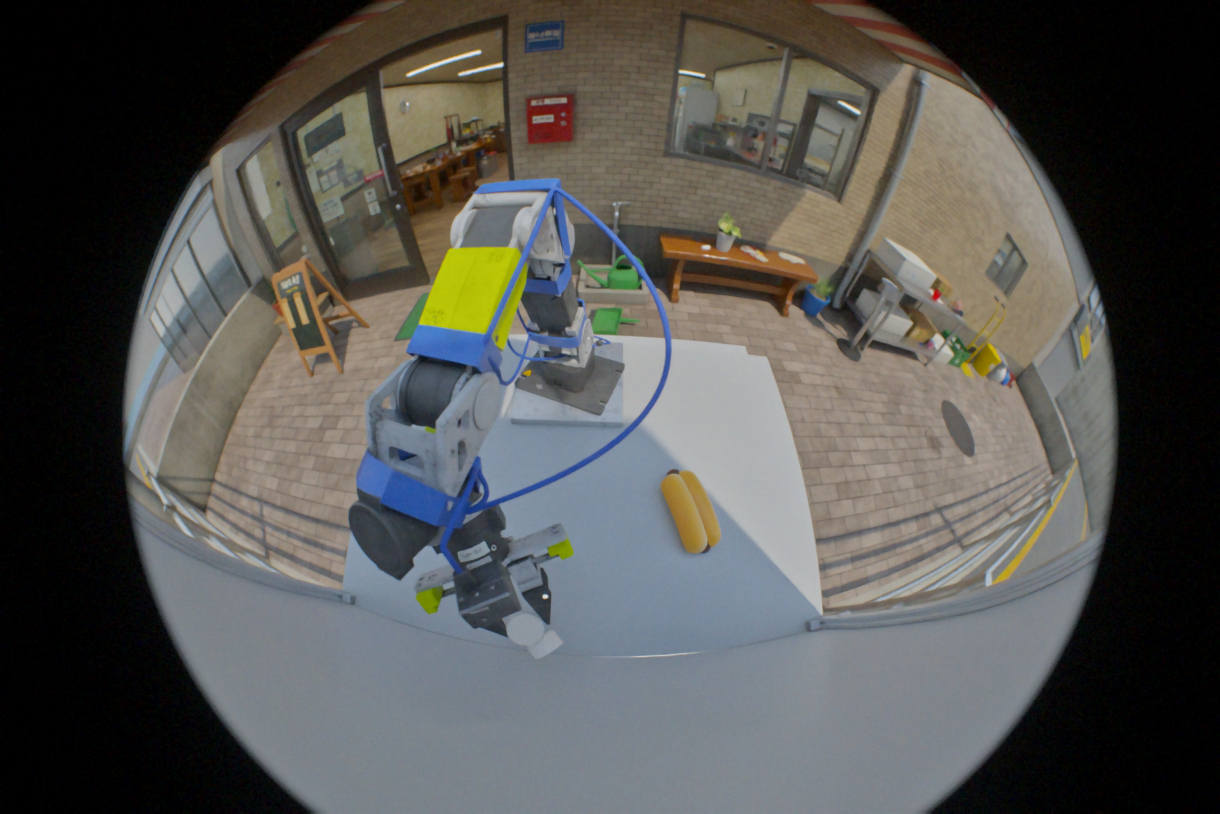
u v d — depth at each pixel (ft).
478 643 1.178
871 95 2.133
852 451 5.191
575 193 5.535
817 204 5.220
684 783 0.212
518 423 1.835
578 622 1.297
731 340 6.484
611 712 0.518
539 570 0.911
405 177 8.907
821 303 6.896
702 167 4.930
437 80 8.022
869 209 4.881
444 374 0.645
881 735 0.166
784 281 6.882
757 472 1.761
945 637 0.370
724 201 5.614
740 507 1.644
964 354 6.936
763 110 7.189
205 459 3.066
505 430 1.813
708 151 10.669
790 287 6.647
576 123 4.067
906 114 2.014
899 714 0.192
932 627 0.499
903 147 2.822
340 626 0.664
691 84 13.706
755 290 7.033
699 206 5.793
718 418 1.944
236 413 4.584
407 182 9.187
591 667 0.985
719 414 1.960
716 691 0.623
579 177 5.197
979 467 5.163
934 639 0.404
